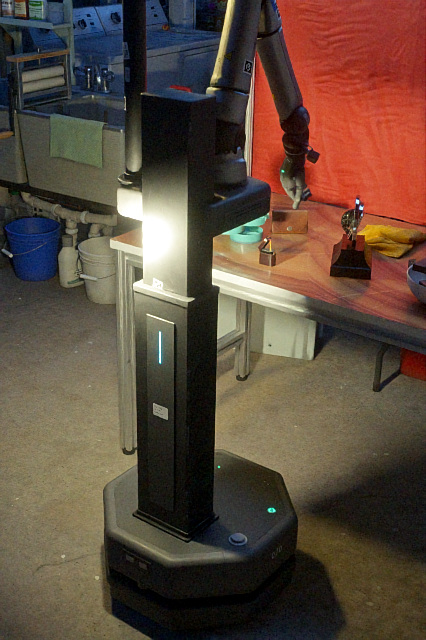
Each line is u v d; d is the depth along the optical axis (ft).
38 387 11.715
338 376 12.146
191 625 7.735
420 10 9.155
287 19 10.087
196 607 7.639
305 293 8.131
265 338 12.615
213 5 27.404
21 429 10.788
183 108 6.288
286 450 10.489
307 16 9.921
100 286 13.988
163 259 6.864
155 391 7.307
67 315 13.739
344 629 7.929
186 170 6.451
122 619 7.986
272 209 10.316
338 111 10.071
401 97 9.590
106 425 10.907
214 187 6.988
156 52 17.913
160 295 6.925
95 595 8.254
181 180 6.508
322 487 9.842
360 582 8.481
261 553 7.611
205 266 6.910
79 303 14.152
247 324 11.694
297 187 7.859
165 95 6.419
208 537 7.712
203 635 7.832
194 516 7.679
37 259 14.718
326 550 8.889
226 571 7.522
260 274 8.522
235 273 8.532
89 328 13.341
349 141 10.109
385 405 11.471
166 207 6.677
